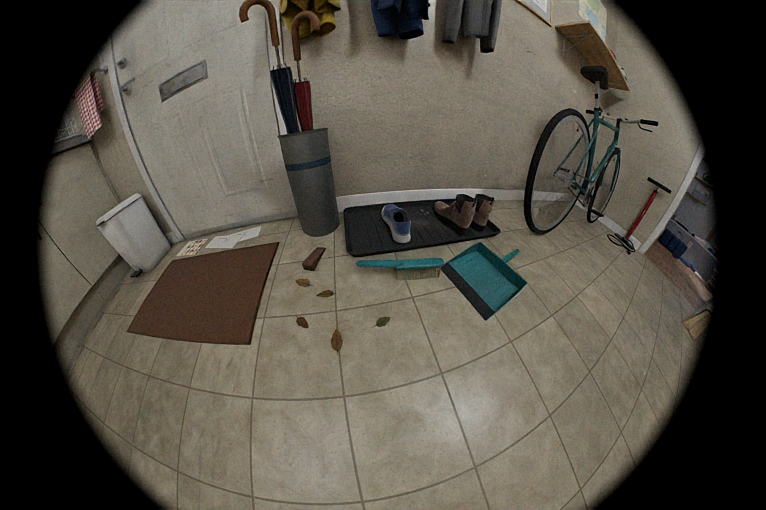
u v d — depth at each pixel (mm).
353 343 388
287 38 342
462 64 502
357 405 275
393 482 150
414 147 759
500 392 264
